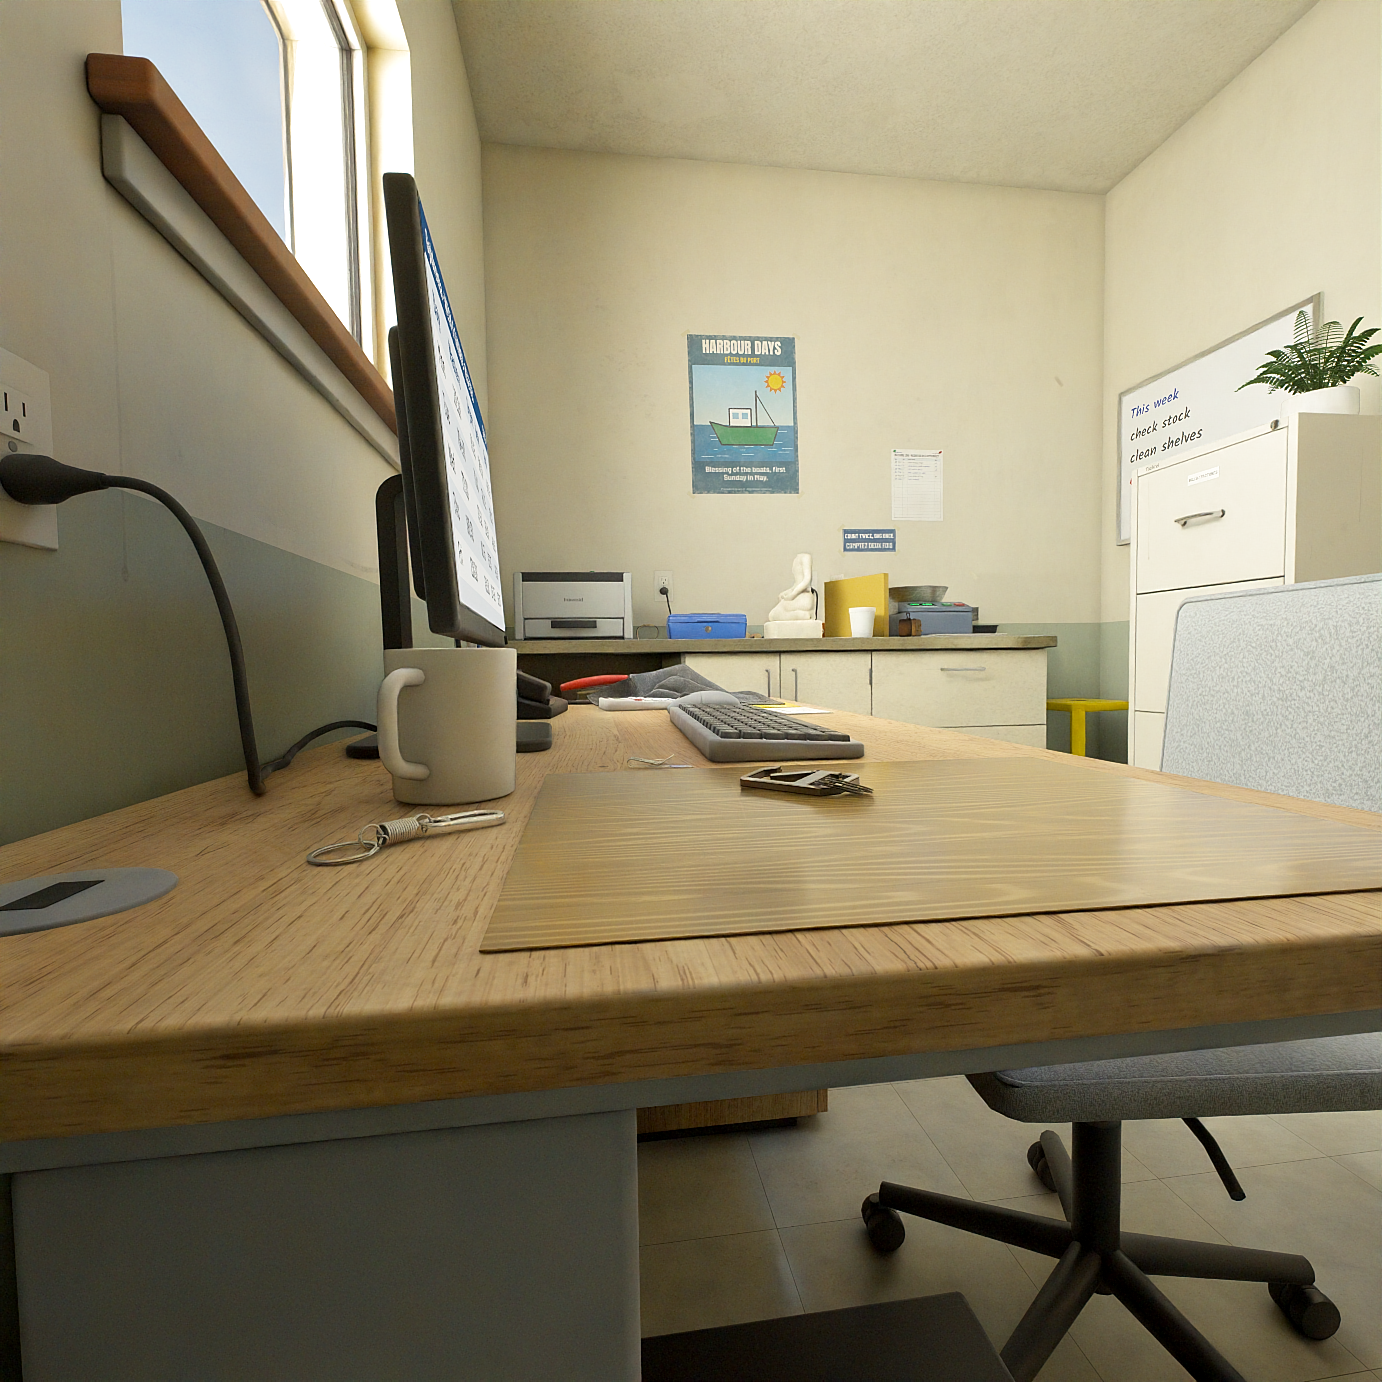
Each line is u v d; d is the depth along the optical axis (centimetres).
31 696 44.9
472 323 228.2
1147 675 193.3
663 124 249.6
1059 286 290.3
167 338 60.4
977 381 287.1
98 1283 20.7
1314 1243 98.9
